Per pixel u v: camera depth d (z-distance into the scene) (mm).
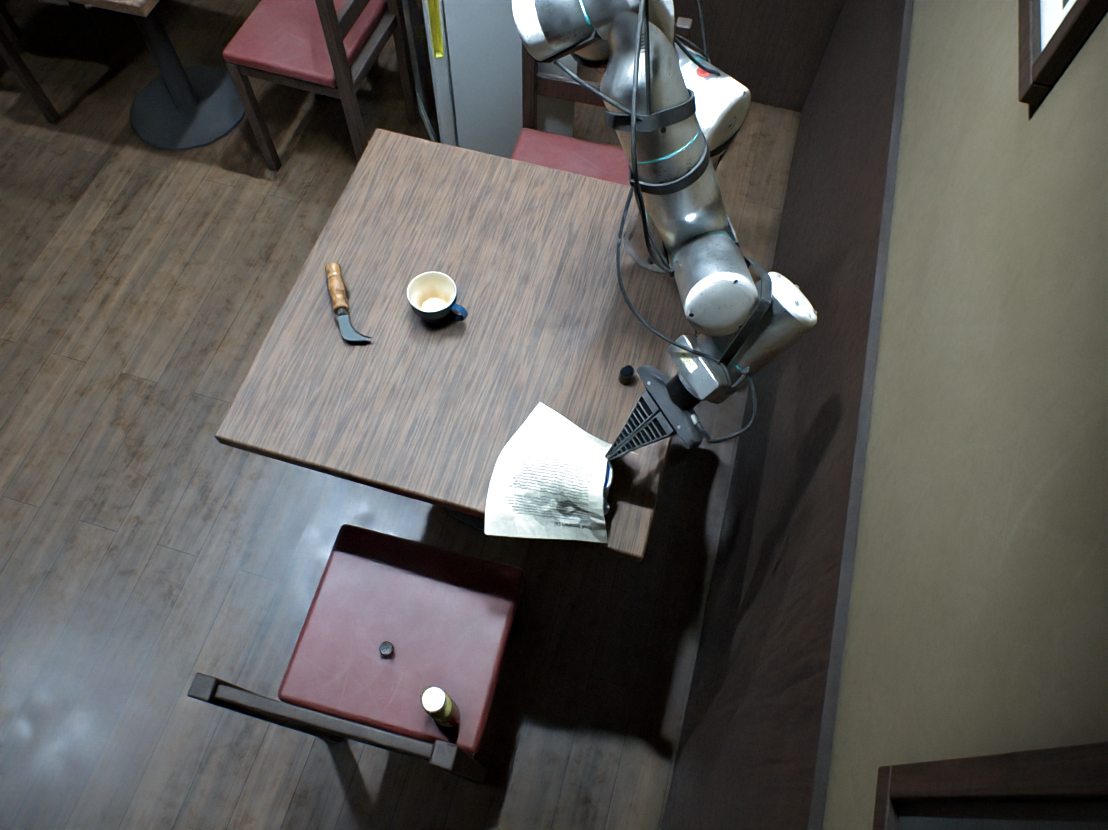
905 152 1310
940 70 1225
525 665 1971
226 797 1823
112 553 2079
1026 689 568
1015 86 895
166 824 1795
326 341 1508
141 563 2068
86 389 2297
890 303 1171
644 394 1237
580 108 2848
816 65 2680
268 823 1801
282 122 2792
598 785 1850
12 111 2798
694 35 2712
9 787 1821
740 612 1589
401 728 1456
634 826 1813
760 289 1084
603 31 944
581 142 2124
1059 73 778
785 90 2800
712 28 2670
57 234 2551
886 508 960
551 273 1589
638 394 1468
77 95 2838
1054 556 578
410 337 1515
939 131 1148
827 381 1371
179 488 2165
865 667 890
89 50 2946
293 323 1525
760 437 1906
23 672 1938
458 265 1594
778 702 1144
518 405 1453
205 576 2056
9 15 2891
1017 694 578
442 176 1700
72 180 2656
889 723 786
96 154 2710
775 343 1088
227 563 2073
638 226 1563
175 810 1808
